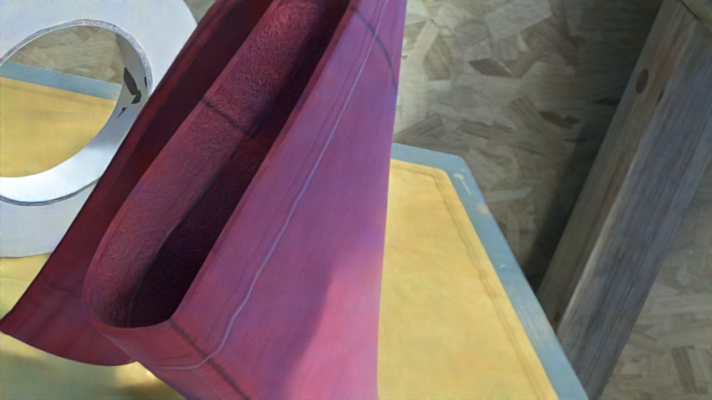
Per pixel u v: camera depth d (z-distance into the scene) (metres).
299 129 0.445
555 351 0.715
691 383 1.109
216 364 0.456
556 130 1.017
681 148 0.939
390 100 0.487
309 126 0.448
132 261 0.463
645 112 0.938
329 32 0.461
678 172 0.946
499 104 1.007
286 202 0.454
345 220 0.481
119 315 0.464
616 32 0.989
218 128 0.456
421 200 0.816
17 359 0.605
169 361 0.453
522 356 0.702
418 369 0.671
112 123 0.677
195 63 0.478
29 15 0.610
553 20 0.983
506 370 0.689
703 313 1.084
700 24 0.904
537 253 1.057
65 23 0.620
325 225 0.473
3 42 0.610
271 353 0.473
